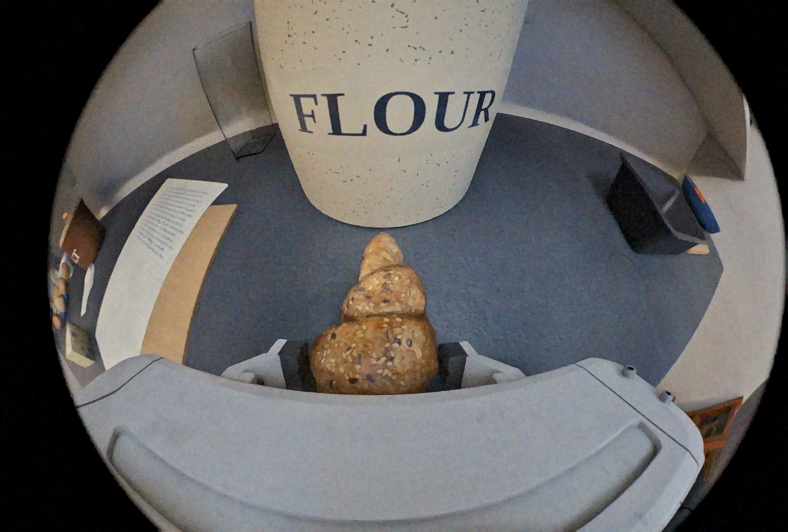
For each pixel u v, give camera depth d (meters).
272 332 0.127
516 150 0.249
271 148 0.218
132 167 0.154
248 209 0.172
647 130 0.303
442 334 0.138
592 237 0.192
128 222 0.151
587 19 0.120
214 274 0.139
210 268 0.141
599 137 0.353
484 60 0.072
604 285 0.166
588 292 0.161
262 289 0.139
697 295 0.179
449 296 0.150
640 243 0.176
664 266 0.192
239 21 0.092
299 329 0.130
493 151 0.239
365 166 0.114
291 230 0.164
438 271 0.158
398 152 0.108
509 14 0.051
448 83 0.078
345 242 0.163
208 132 0.214
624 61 0.165
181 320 0.112
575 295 0.158
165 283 0.122
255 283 0.141
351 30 0.050
